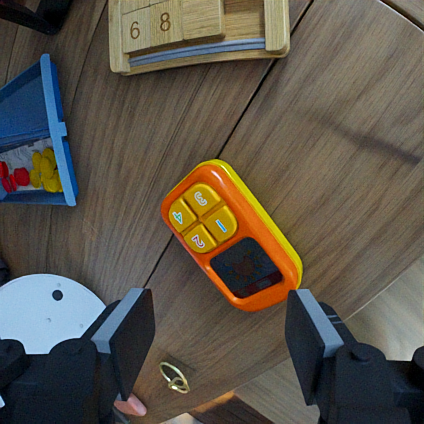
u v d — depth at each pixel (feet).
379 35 0.439
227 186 0.642
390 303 0.899
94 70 0.778
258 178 0.685
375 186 0.564
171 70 0.673
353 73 0.498
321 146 0.589
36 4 0.783
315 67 0.528
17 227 1.424
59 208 1.122
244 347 0.931
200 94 0.666
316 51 0.513
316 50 0.512
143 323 0.283
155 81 0.705
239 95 0.626
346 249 0.647
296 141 0.610
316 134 0.584
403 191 0.537
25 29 0.855
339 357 0.170
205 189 0.646
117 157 0.862
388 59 0.452
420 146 0.486
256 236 0.644
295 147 0.616
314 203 0.644
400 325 0.906
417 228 0.547
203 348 1.033
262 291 0.705
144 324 0.287
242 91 0.619
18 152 1.084
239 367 0.987
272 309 0.814
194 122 0.703
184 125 0.718
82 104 0.850
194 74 0.652
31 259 1.477
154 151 0.791
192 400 1.257
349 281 0.672
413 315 0.868
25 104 0.994
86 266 1.184
